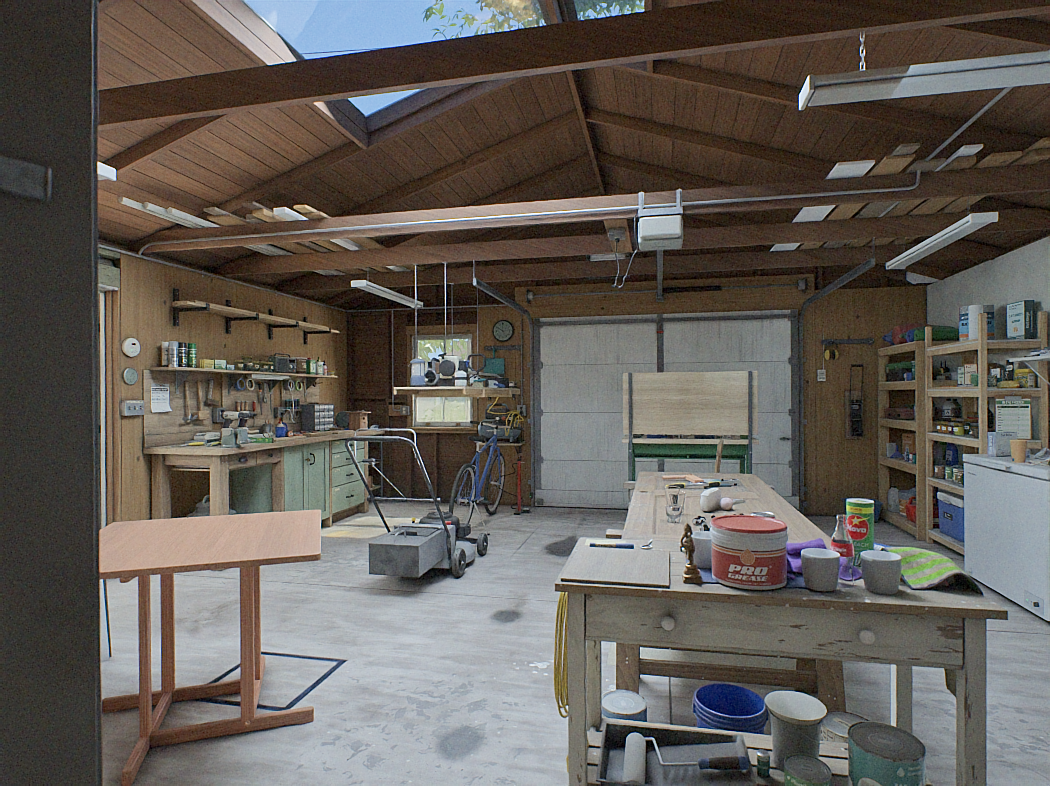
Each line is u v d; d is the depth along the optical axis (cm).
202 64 300.5
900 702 173.0
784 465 626.3
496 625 331.9
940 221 405.5
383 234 399.6
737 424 489.2
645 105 429.5
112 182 367.6
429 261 485.6
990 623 328.5
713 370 641.7
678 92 396.5
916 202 382.2
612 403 665.1
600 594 148.8
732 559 146.1
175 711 242.2
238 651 299.4
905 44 283.8
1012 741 217.0
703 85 360.4
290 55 320.0
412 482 726.7
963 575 144.8
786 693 175.7
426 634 319.9
